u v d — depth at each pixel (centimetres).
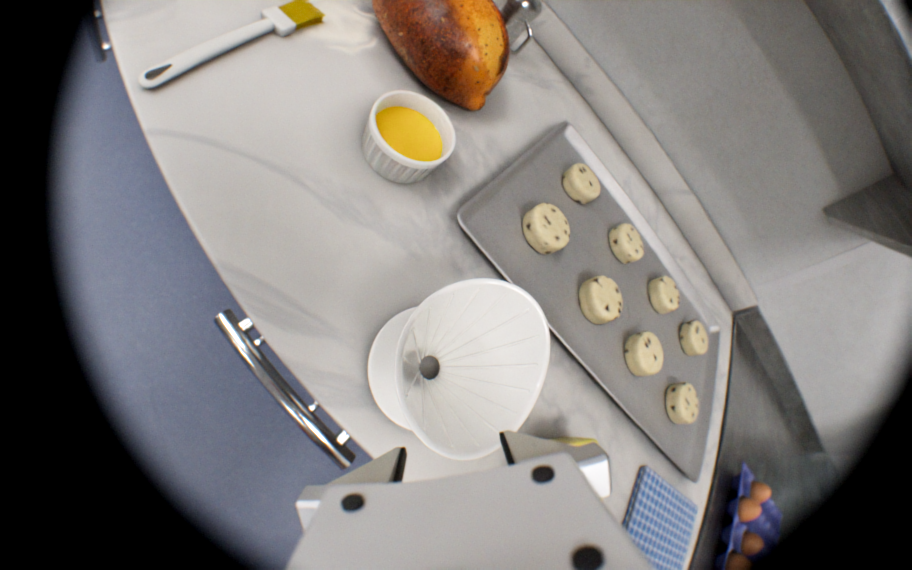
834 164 48.3
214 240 21.0
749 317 68.9
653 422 38.8
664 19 55.7
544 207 40.5
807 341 64.0
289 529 62.5
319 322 23.3
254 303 21.1
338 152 30.8
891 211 37.0
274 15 31.1
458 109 43.9
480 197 36.6
